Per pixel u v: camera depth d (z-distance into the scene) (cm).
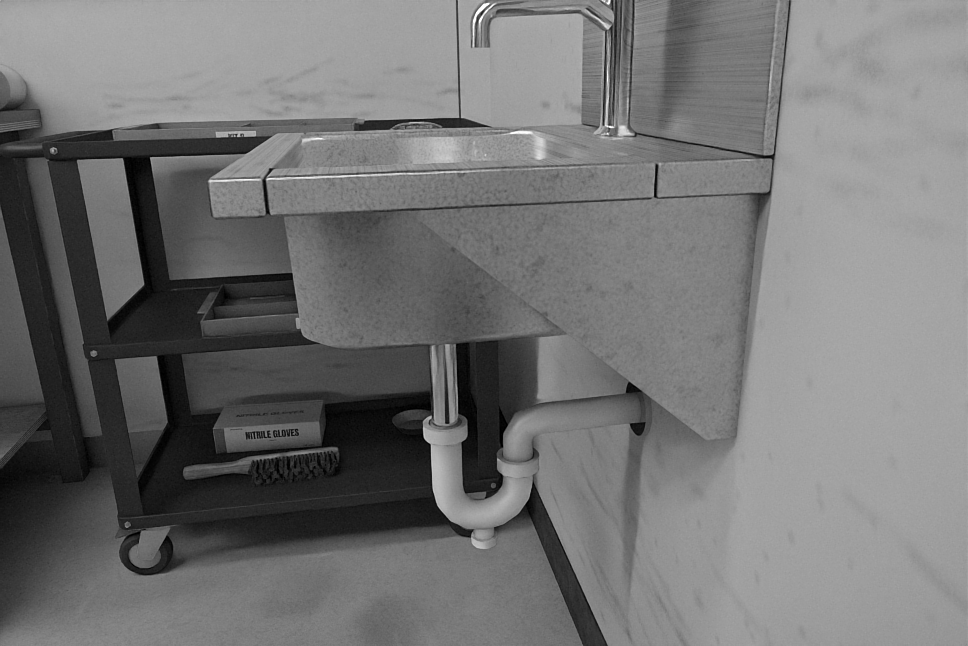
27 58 160.8
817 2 52.4
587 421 90.0
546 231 59.5
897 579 48.4
